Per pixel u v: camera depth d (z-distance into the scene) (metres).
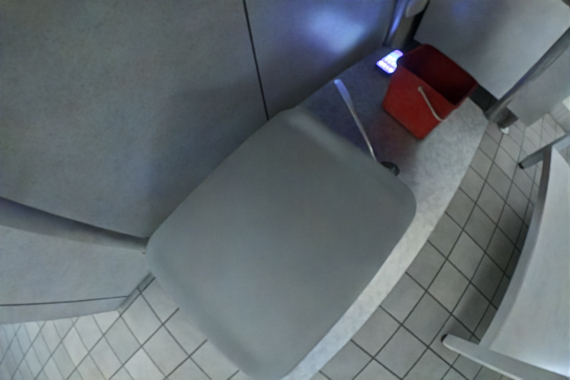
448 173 0.559
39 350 0.510
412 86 0.476
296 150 0.405
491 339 0.413
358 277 0.328
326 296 0.322
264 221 0.362
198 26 0.274
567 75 0.440
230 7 0.286
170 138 0.405
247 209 0.368
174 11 0.226
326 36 0.536
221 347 0.289
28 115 0.150
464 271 0.679
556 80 0.493
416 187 0.544
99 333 0.585
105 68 0.208
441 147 0.587
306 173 0.390
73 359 0.528
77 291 0.400
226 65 0.383
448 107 0.430
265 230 0.357
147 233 0.540
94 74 0.201
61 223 0.233
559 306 0.401
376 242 0.349
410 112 0.545
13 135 0.142
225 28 0.314
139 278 0.642
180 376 0.560
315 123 0.421
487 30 0.601
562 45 0.272
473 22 0.622
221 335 0.296
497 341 0.393
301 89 0.661
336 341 0.425
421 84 0.444
